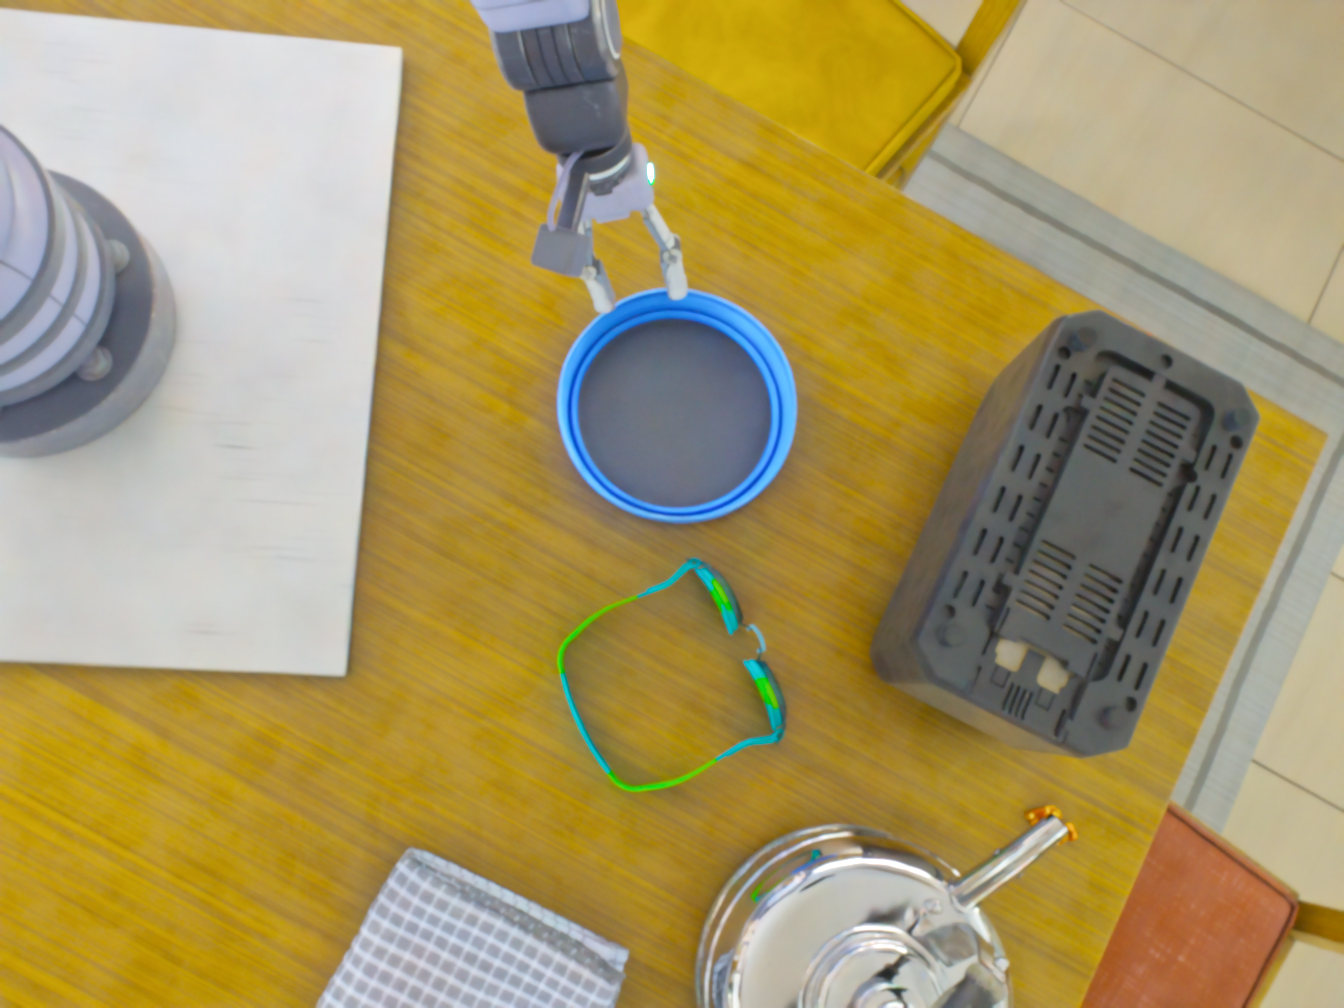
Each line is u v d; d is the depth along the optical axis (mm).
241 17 953
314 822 859
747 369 948
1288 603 1776
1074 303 993
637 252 957
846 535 938
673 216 966
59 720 851
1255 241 1876
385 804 866
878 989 722
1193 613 959
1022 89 1874
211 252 903
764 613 920
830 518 939
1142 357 808
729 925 788
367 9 966
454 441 916
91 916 832
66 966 825
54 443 843
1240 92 1917
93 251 796
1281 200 1893
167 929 836
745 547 927
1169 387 818
